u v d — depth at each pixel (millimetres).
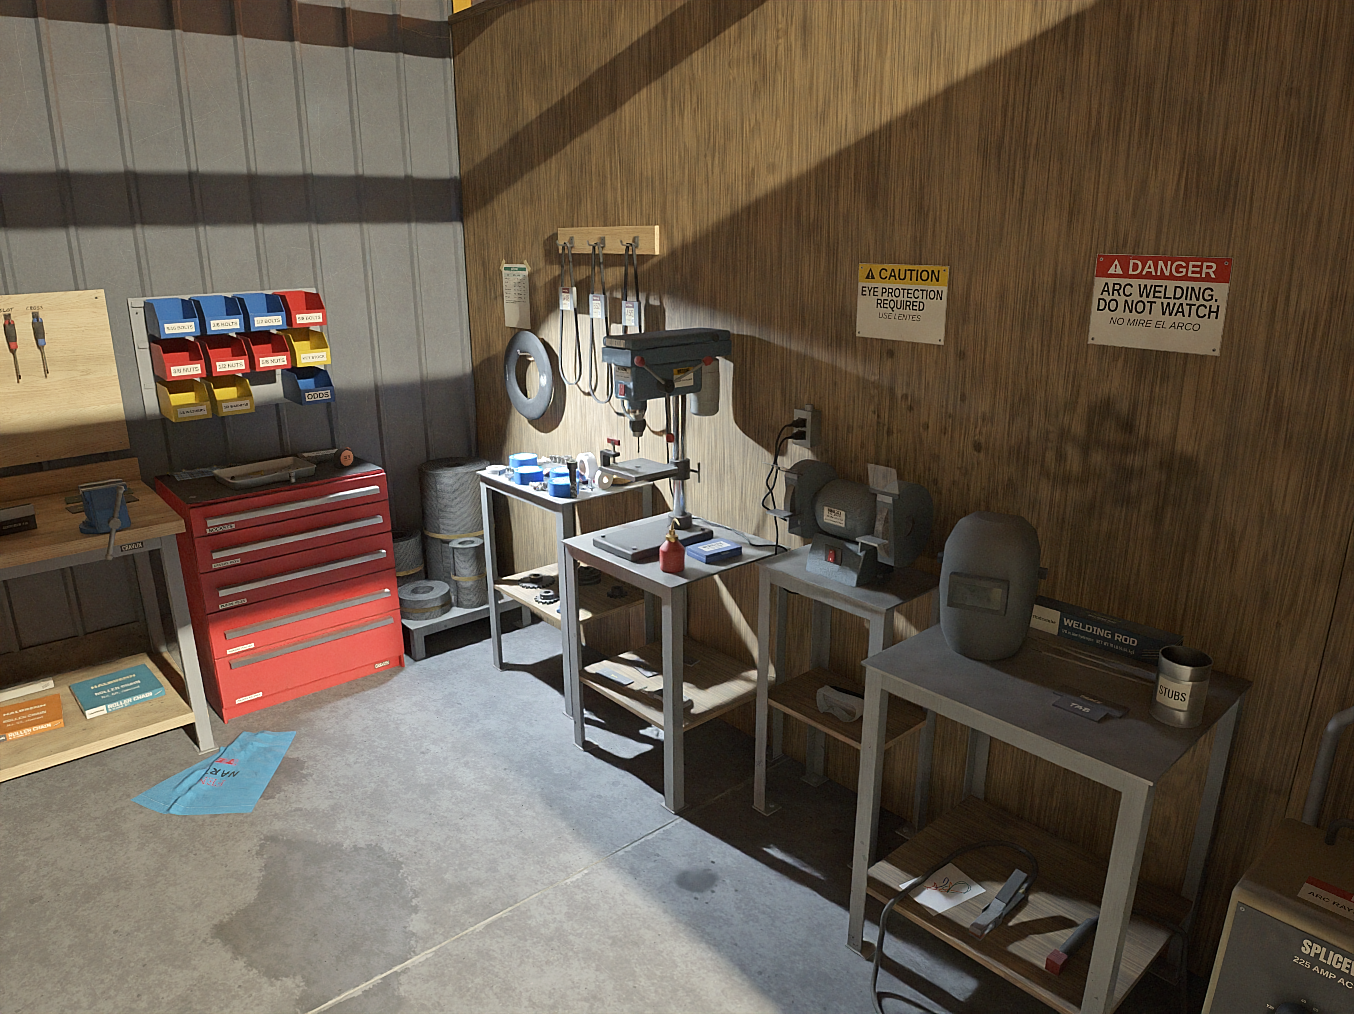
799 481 2592
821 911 2470
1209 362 1930
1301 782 1942
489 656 4022
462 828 2834
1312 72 1673
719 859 2688
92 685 3307
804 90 2604
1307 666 1892
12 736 2988
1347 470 1767
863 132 2483
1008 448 2342
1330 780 1895
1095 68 1983
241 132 3524
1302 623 1885
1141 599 2149
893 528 2376
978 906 2173
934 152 2331
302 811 2913
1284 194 1755
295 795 2998
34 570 2765
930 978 2231
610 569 2907
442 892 2548
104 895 2505
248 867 2641
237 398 3497
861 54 2435
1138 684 1975
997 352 2312
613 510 3755
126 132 3247
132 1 3173
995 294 2284
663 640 2762
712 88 2874
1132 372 2062
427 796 3000
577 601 3169
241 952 2311
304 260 3800
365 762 3197
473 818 2885
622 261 3392
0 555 2661
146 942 2335
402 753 3255
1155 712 1832
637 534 3039
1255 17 1725
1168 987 2174
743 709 3370
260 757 3216
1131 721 1823
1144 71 1906
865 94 2452
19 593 3345
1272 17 1703
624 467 2934
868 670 2102
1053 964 1953
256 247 3657
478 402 4453
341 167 3816
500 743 3323
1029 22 2072
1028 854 2337
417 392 4280
